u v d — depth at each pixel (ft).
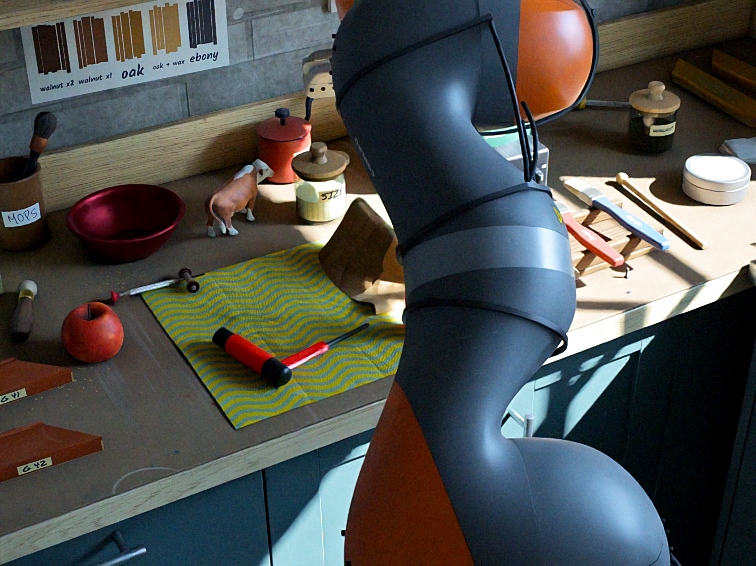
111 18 5.356
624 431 5.525
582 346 4.813
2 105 5.305
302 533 4.721
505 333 2.831
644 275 5.061
